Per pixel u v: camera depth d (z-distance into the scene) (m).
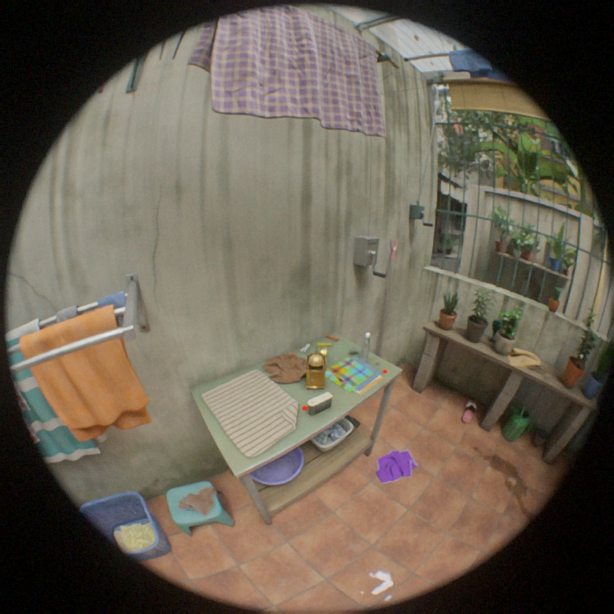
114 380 0.446
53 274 0.410
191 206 0.667
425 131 1.315
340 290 1.257
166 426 0.839
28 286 0.338
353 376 0.942
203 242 0.739
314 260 1.078
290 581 0.545
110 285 0.569
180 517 0.680
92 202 0.442
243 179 0.743
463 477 1.012
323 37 0.360
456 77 0.874
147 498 0.830
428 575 0.469
